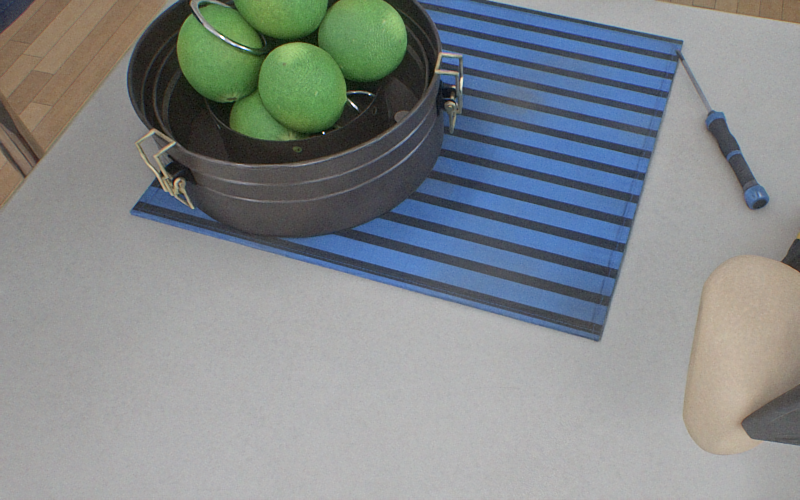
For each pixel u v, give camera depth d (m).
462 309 0.482
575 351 0.466
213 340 0.466
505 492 0.417
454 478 0.421
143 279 0.490
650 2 0.659
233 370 0.455
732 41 0.632
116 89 0.588
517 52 0.615
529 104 0.581
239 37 0.468
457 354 0.464
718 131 0.559
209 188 0.472
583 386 0.453
